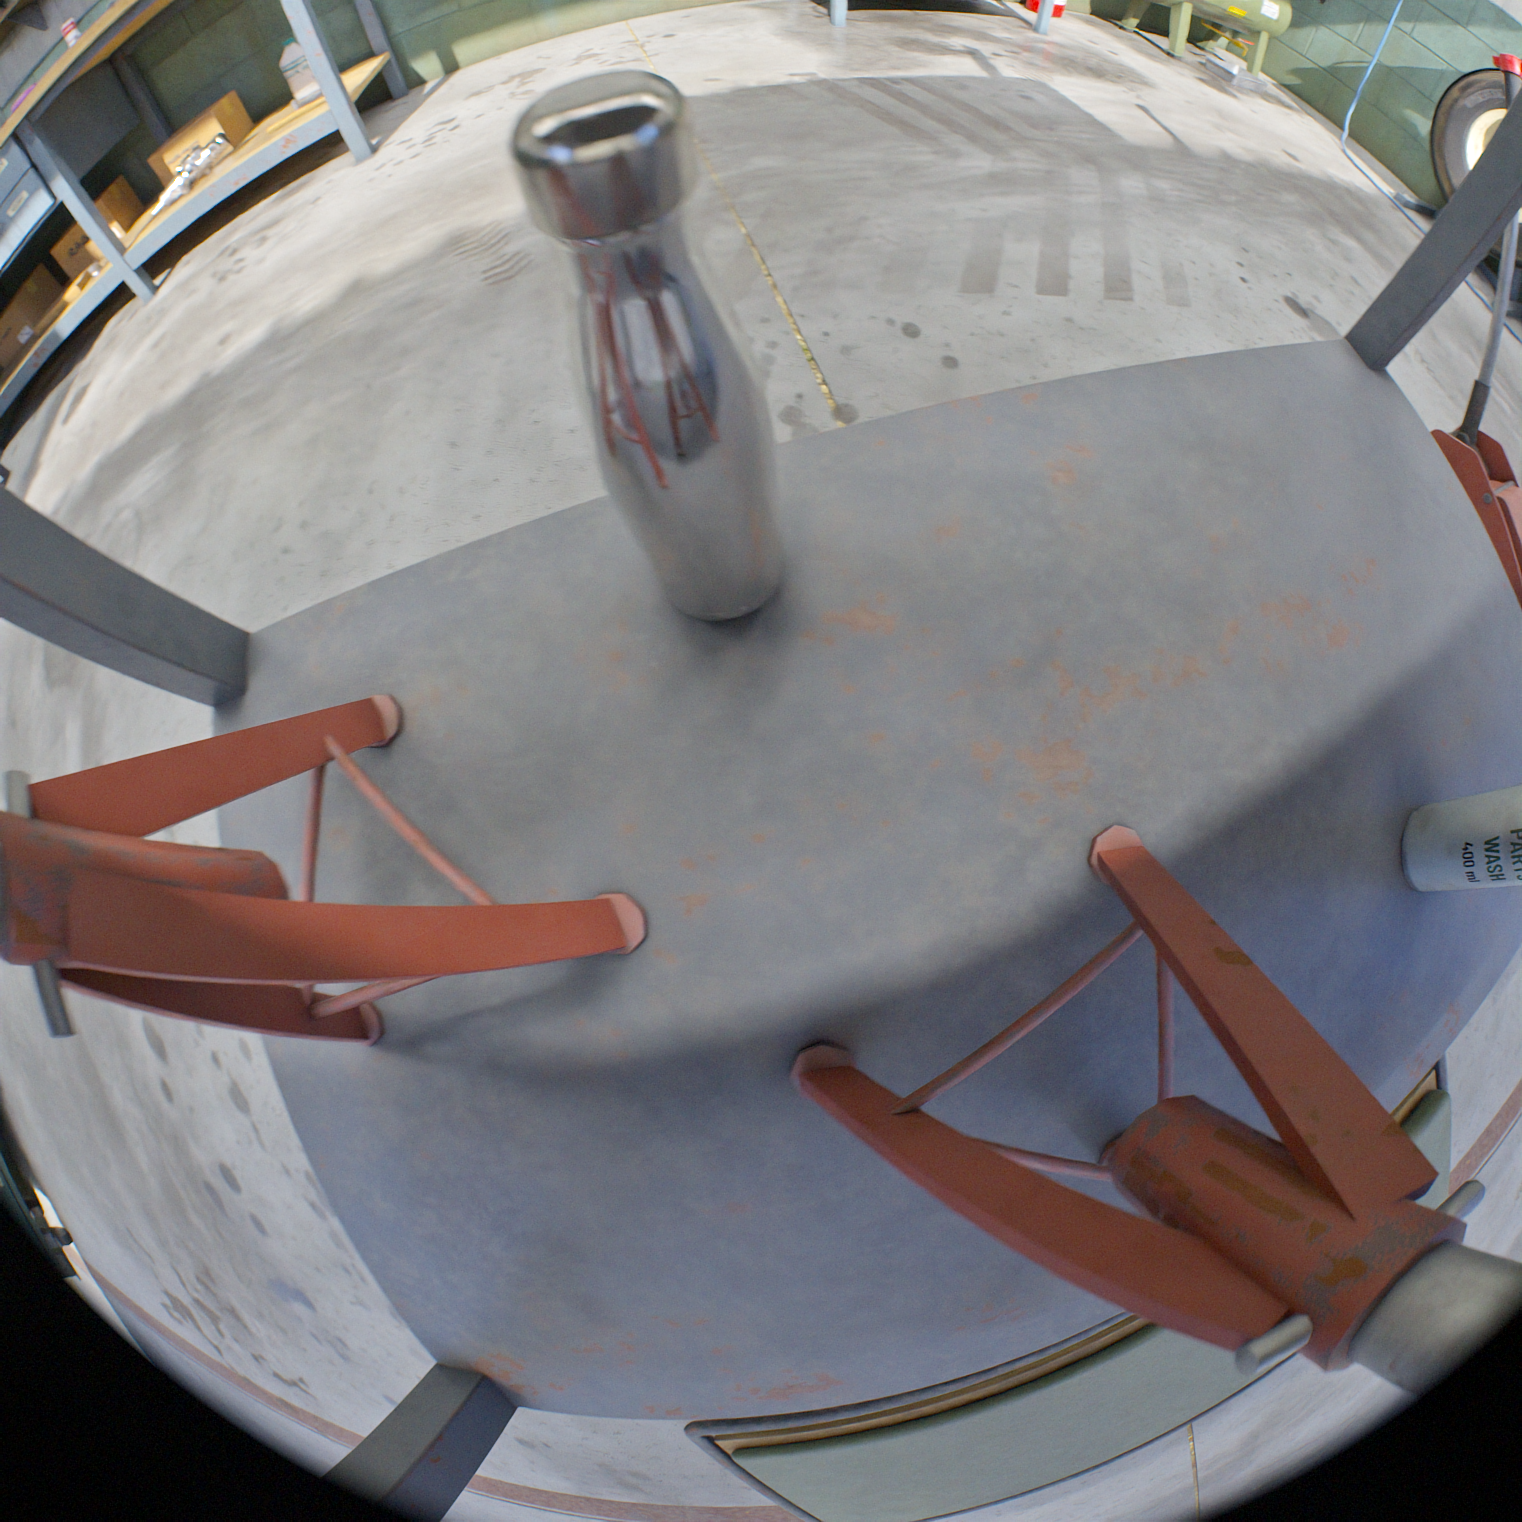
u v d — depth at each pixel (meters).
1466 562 0.343
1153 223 0.829
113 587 0.191
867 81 1.023
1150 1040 0.233
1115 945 0.203
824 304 0.707
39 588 0.132
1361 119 1.289
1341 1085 0.078
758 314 0.699
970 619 0.323
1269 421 0.386
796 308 0.703
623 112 0.089
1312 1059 0.092
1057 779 0.290
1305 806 0.277
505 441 0.629
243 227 0.977
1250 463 0.369
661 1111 0.225
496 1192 0.195
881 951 0.259
